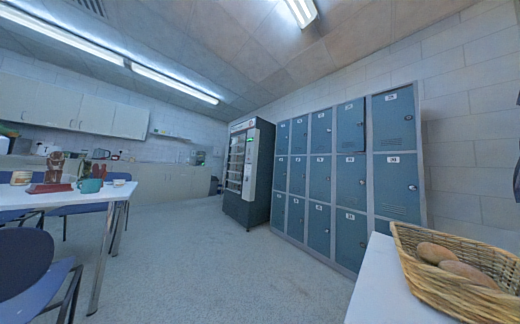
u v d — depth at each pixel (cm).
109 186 104.1
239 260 124.6
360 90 160.1
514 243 83.4
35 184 73.9
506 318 17.0
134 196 242.7
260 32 141.3
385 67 144.5
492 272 29.3
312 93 211.5
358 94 161.2
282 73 199.5
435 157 111.1
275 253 138.8
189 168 310.8
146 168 255.7
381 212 101.0
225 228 185.3
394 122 102.0
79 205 125.7
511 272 26.3
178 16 131.6
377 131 109.2
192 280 99.9
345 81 174.9
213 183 367.7
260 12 123.0
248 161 191.9
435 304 21.4
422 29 126.7
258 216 189.9
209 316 77.1
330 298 93.6
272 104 284.7
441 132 110.4
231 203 214.0
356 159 117.9
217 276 105.0
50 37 166.5
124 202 123.1
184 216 215.7
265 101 287.5
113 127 242.6
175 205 266.1
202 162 355.6
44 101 194.4
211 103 316.0
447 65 112.5
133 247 131.9
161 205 260.0
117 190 93.5
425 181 113.5
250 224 178.8
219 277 104.3
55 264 57.6
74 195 75.2
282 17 125.8
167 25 141.1
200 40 155.6
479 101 99.0
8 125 189.6
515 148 86.9
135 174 244.4
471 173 97.7
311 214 143.0
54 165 80.6
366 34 135.5
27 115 184.9
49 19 144.0
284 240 165.3
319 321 78.7
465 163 100.1
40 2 127.9
